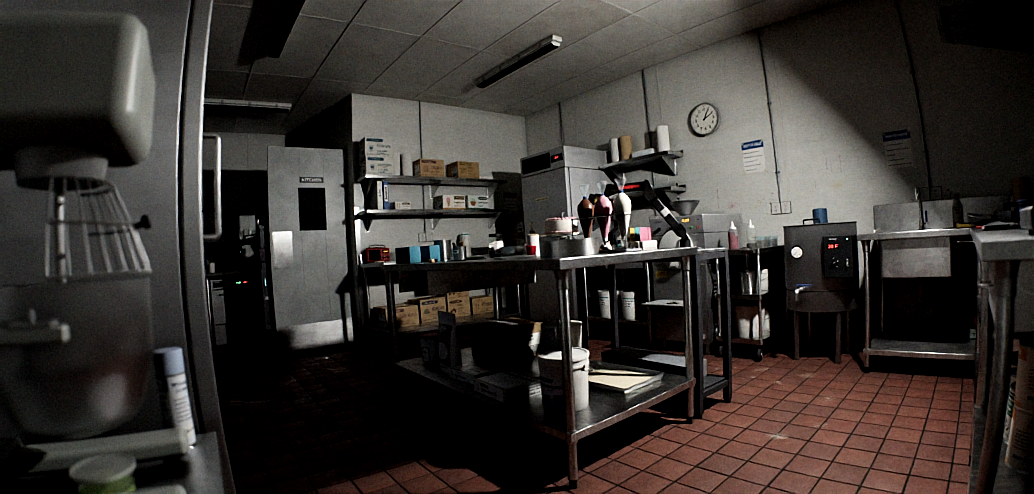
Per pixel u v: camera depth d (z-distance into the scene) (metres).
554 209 4.690
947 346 2.229
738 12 3.297
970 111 2.342
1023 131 2.059
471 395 2.198
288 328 4.371
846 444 1.669
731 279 3.693
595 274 4.741
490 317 4.870
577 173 4.639
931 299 2.650
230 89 4.049
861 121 2.989
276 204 4.348
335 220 4.738
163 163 0.902
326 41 3.418
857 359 2.817
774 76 3.509
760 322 3.126
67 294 0.460
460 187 5.498
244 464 1.871
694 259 2.231
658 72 4.447
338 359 4.174
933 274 2.192
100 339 0.499
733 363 3.178
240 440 2.159
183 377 0.830
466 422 2.459
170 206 0.912
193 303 0.941
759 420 2.099
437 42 3.700
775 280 3.641
